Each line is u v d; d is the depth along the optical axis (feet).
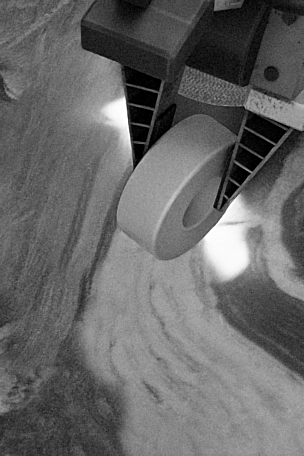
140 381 2.814
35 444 2.747
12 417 2.775
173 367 2.830
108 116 3.130
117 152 3.083
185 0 1.545
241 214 3.005
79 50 3.221
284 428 2.764
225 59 1.823
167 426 2.767
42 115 3.132
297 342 2.857
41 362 2.835
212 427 2.766
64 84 3.173
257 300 2.904
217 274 2.934
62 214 3.005
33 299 2.905
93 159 3.074
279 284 2.922
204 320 2.882
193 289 2.917
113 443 2.749
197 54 1.839
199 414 2.779
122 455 2.736
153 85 2.032
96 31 1.525
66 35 3.243
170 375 2.821
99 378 2.818
